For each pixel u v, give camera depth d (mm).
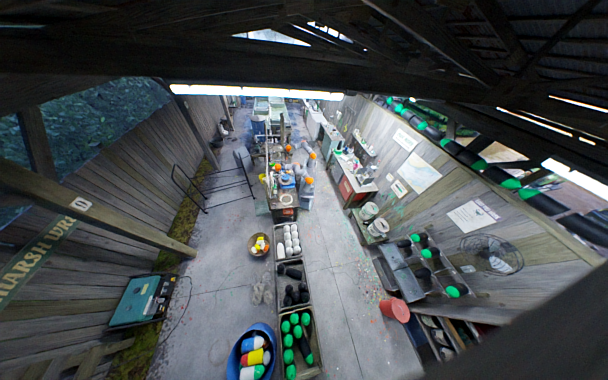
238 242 2729
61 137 1788
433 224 1929
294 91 899
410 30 772
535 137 775
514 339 127
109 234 1682
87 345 1350
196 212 3056
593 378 75
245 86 821
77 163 1736
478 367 110
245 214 3161
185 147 3427
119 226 1280
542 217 1077
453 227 1688
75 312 1301
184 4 1182
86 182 1503
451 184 1678
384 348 1911
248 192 3594
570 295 164
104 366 1454
